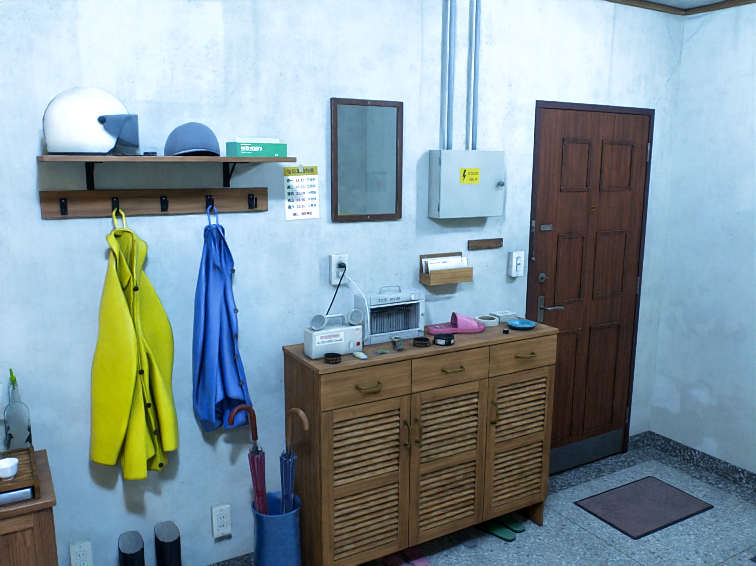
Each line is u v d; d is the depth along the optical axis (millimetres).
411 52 2787
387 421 2576
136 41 2233
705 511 3315
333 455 2484
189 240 2436
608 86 3419
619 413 3900
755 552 2960
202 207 2423
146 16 2236
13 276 2157
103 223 2273
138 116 2275
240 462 2687
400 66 2771
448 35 2868
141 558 2356
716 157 3550
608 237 3602
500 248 3217
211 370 2383
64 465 2335
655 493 3484
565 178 3364
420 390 2633
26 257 2168
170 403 2349
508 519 3206
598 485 3584
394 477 2637
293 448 2681
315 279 2728
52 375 2267
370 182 2774
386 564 2842
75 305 2269
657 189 3752
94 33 2163
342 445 2487
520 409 2957
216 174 2447
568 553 2955
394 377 2557
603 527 3168
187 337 2491
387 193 2825
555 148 3295
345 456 2502
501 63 3039
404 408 2606
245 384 2464
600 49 3347
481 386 2798
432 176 2904
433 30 2825
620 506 3351
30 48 2077
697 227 3684
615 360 3802
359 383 2478
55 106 1950
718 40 3480
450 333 2875
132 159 2006
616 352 3795
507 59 3053
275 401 2724
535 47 3127
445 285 3080
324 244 2723
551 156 3290
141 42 2242
